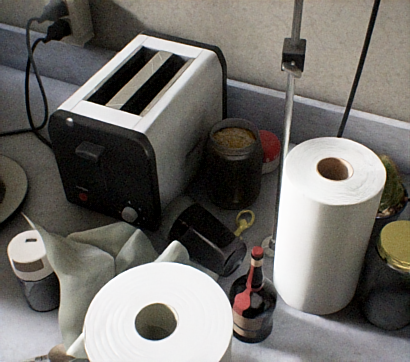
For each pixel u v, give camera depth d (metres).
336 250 0.685
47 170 0.997
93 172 0.845
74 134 0.805
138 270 0.588
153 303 0.559
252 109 1.032
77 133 0.801
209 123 0.955
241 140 0.876
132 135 0.764
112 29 1.071
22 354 0.739
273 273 0.819
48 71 1.194
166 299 0.562
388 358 0.734
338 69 0.927
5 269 0.840
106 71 0.880
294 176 0.663
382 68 0.893
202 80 0.888
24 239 0.734
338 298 0.762
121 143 0.775
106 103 0.878
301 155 0.690
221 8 0.944
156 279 0.580
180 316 0.548
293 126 1.019
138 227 0.900
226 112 1.063
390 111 0.937
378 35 0.861
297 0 0.585
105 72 0.878
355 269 0.734
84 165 0.843
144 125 0.782
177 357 0.517
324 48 0.913
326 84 0.955
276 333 0.761
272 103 1.005
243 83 1.016
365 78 0.917
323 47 0.912
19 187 0.942
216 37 0.985
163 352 0.520
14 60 1.217
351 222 0.653
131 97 0.831
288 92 0.665
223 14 0.949
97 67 1.127
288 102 0.674
